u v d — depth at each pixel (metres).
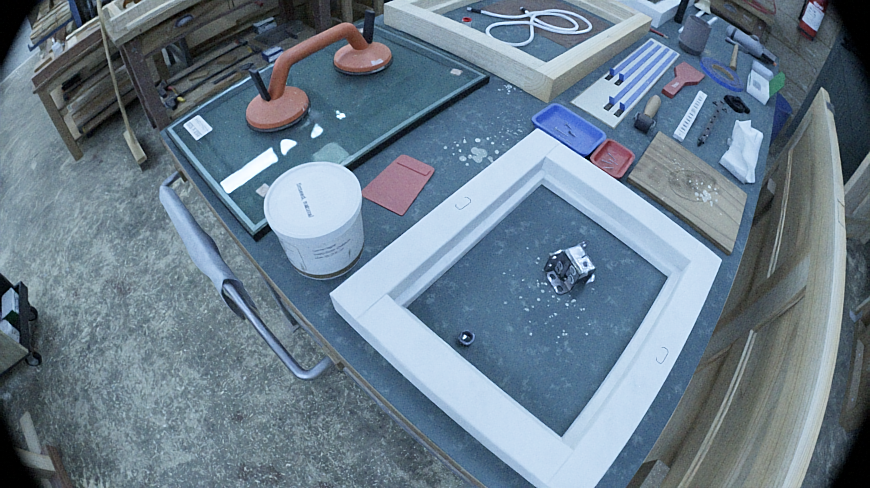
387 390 0.444
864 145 1.723
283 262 0.529
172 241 1.550
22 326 1.047
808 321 0.546
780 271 0.830
